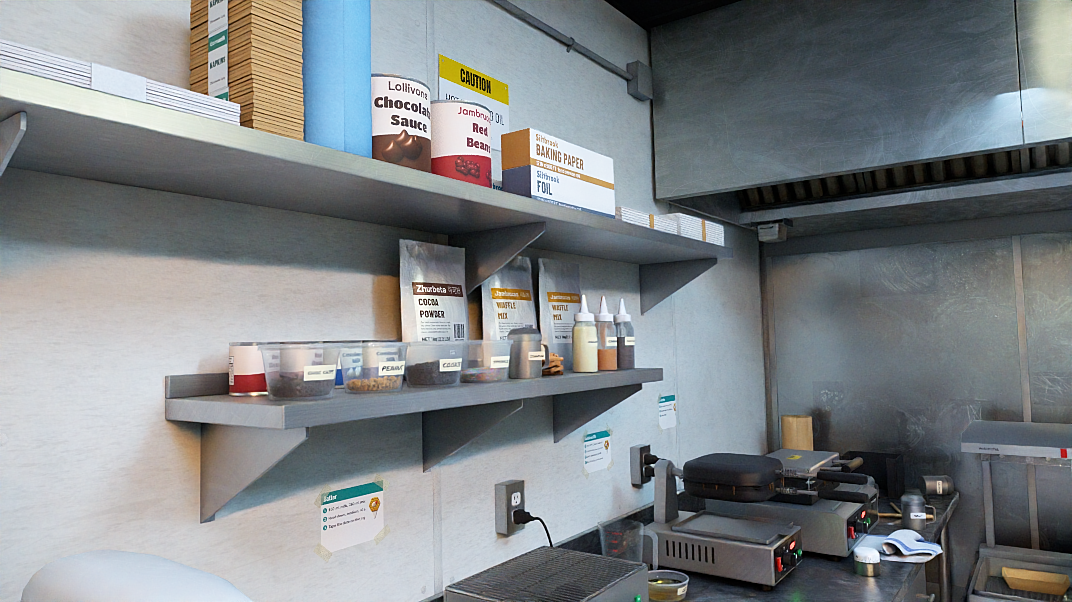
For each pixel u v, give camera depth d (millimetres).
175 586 709
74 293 1000
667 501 2006
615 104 2296
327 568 1315
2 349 928
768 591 1757
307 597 1277
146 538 1060
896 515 2423
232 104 950
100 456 1016
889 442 2992
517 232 1509
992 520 2570
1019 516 2721
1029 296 2726
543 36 1983
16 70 700
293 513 1264
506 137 1468
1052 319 2682
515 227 1512
